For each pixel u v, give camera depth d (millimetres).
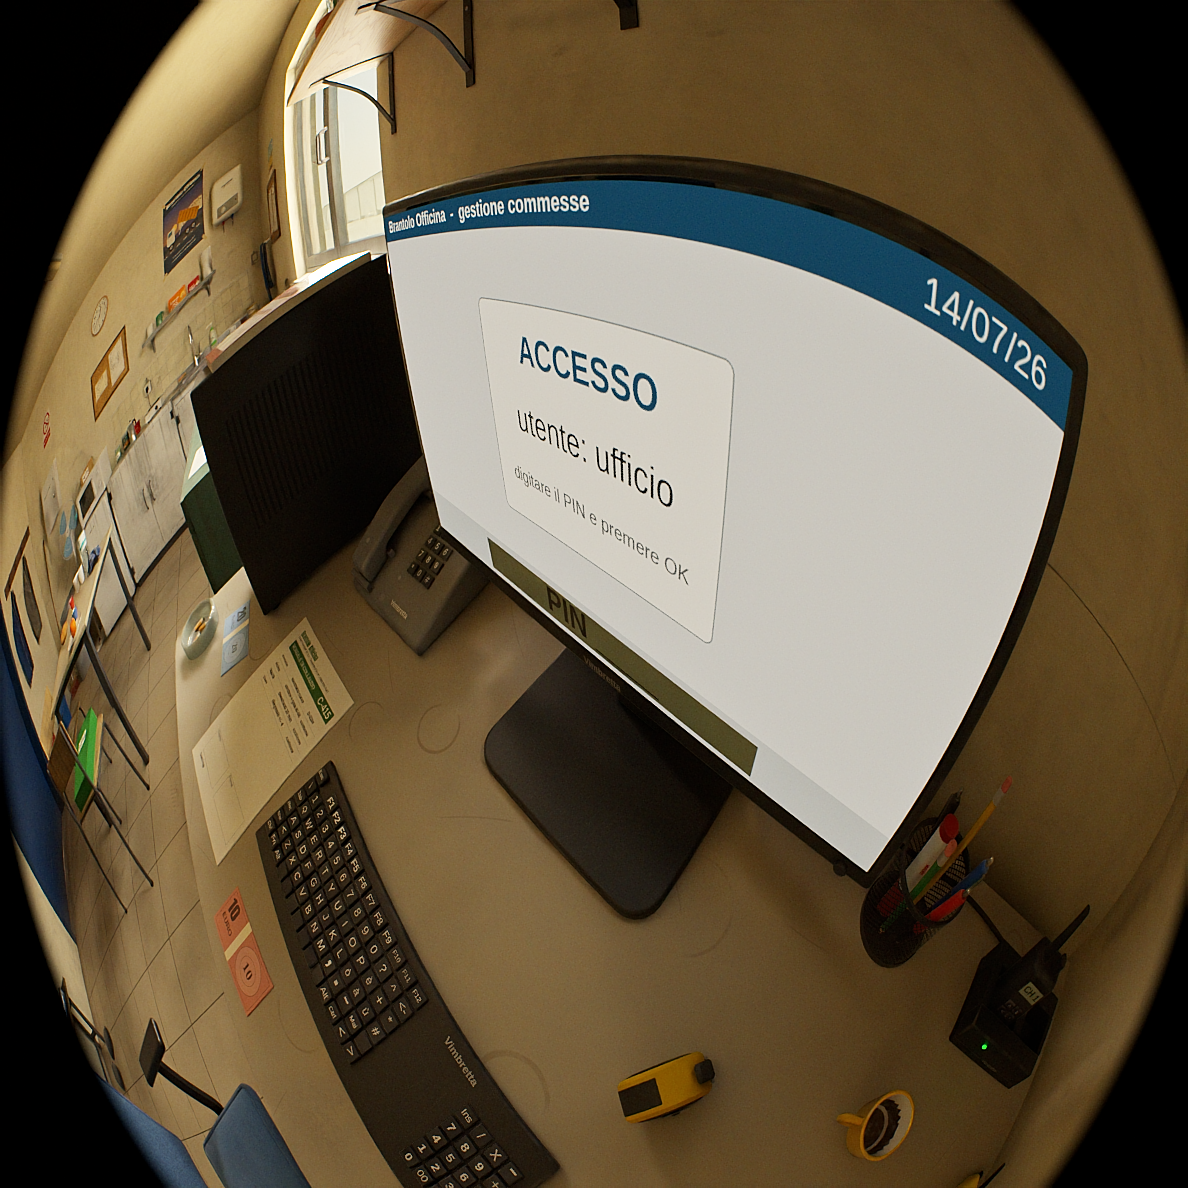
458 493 468
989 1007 234
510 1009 355
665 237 192
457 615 636
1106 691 207
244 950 344
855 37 171
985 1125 157
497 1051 330
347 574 715
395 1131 258
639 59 325
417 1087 291
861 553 197
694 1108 293
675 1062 270
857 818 268
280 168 1439
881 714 224
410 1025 327
